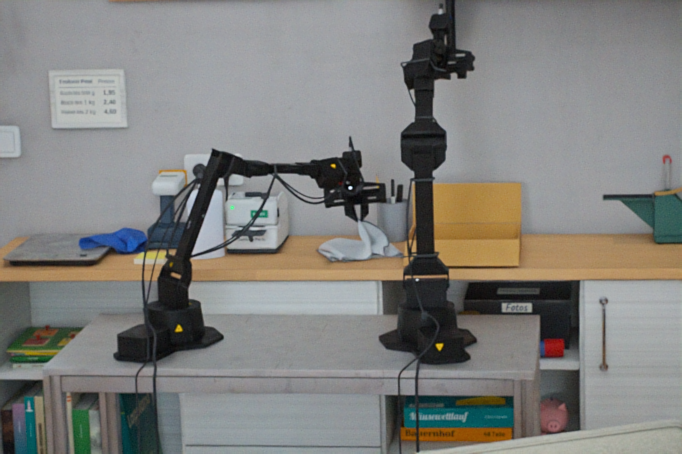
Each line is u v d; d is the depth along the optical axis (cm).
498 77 477.5
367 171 486.4
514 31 474.7
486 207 471.3
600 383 448.3
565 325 462.1
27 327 498.2
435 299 416.3
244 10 481.6
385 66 480.3
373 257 459.8
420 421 468.6
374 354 410.4
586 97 476.0
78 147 494.1
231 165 422.9
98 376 406.7
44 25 488.6
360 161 455.2
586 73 474.7
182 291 421.5
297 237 486.9
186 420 462.5
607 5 470.7
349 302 451.6
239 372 402.0
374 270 447.9
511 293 469.2
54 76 489.9
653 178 478.1
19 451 474.4
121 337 410.9
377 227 465.3
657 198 463.5
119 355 412.1
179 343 421.0
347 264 453.8
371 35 479.1
